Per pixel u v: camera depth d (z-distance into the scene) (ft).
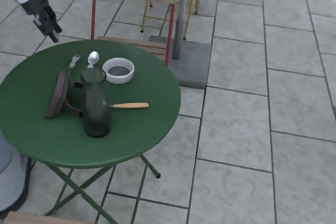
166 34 8.769
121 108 3.545
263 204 5.464
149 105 3.599
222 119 6.743
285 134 6.554
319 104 7.208
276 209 5.418
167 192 5.525
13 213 3.524
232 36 8.869
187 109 6.890
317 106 7.161
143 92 3.736
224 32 8.984
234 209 5.375
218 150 6.189
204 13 9.614
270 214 5.347
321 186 5.764
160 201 5.408
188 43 8.182
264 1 10.317
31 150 3.107
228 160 6.042
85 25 8.856
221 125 6.628
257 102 7.143
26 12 3.372
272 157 6.152
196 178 5.742
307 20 9.651
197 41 8.616
